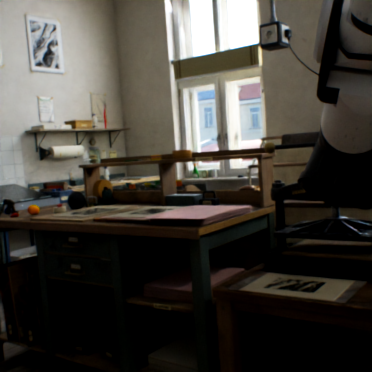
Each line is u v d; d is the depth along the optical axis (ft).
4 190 16.127
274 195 7.349
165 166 9.334
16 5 17.721
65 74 19.516
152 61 20.815
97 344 8.728
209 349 6.720
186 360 7.503
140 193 10.188
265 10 17.562
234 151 8.769
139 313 10.470
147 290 7.639
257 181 18.990
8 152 17.338
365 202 2.444
